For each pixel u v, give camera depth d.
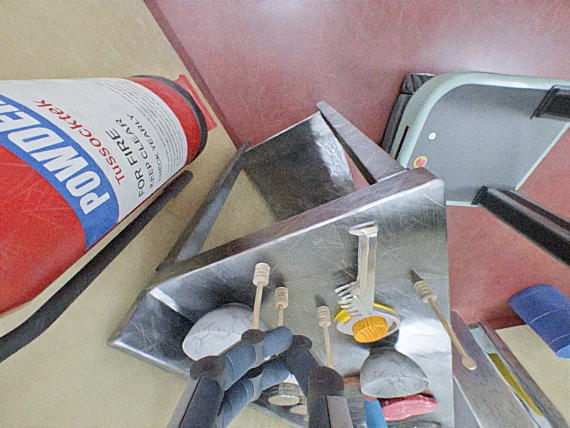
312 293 0.327
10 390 0.192
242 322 0.284
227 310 0.300
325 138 0.826
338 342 0.430
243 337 0.132
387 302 0.342
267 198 0.992
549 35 0.774
